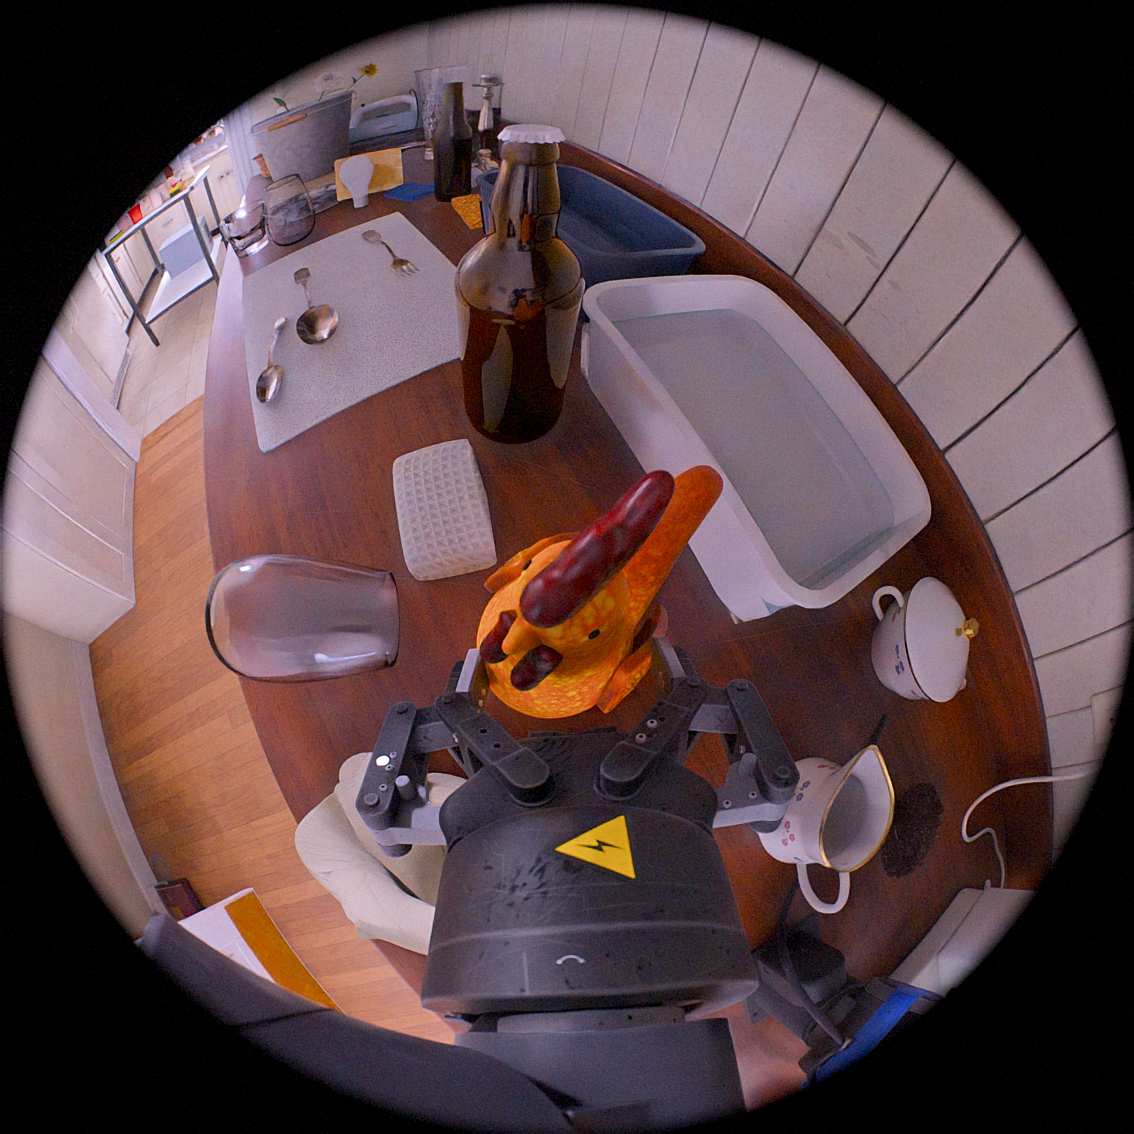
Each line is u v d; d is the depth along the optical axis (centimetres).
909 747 28.3
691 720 14.7
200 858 78.9
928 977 15.2
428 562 27.1
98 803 61.6
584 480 32.5
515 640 11.9
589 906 5.9
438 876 18.2
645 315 32.5
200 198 141.7
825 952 17.3
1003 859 23.7
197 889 73.4
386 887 16.7
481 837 8.2
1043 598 21.0
